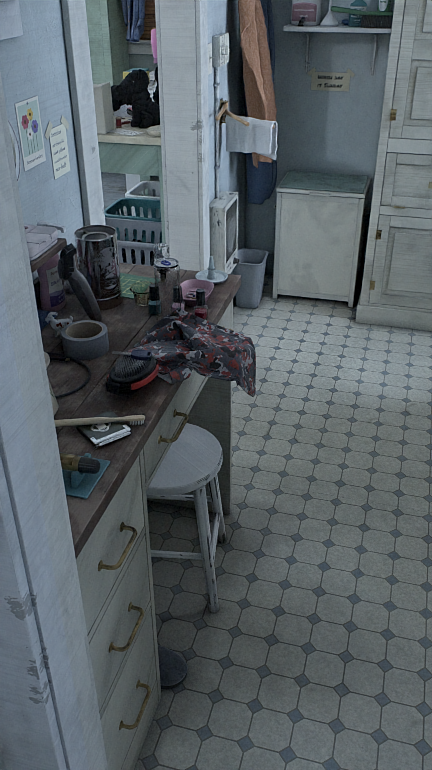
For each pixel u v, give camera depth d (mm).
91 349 1502
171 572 2122
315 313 3624
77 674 1070
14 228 723
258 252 3683
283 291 3740
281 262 3660
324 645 1897
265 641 1909
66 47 1730
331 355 3249
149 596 1538
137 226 3708
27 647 917
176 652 1880
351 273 3589
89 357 1510
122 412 1341
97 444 1251
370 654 1872
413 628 1943
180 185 2997
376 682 1800
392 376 3087
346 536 2248
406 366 3160
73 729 1086
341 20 3311
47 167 1727
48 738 1025
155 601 2028
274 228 3926
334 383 3040
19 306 754
